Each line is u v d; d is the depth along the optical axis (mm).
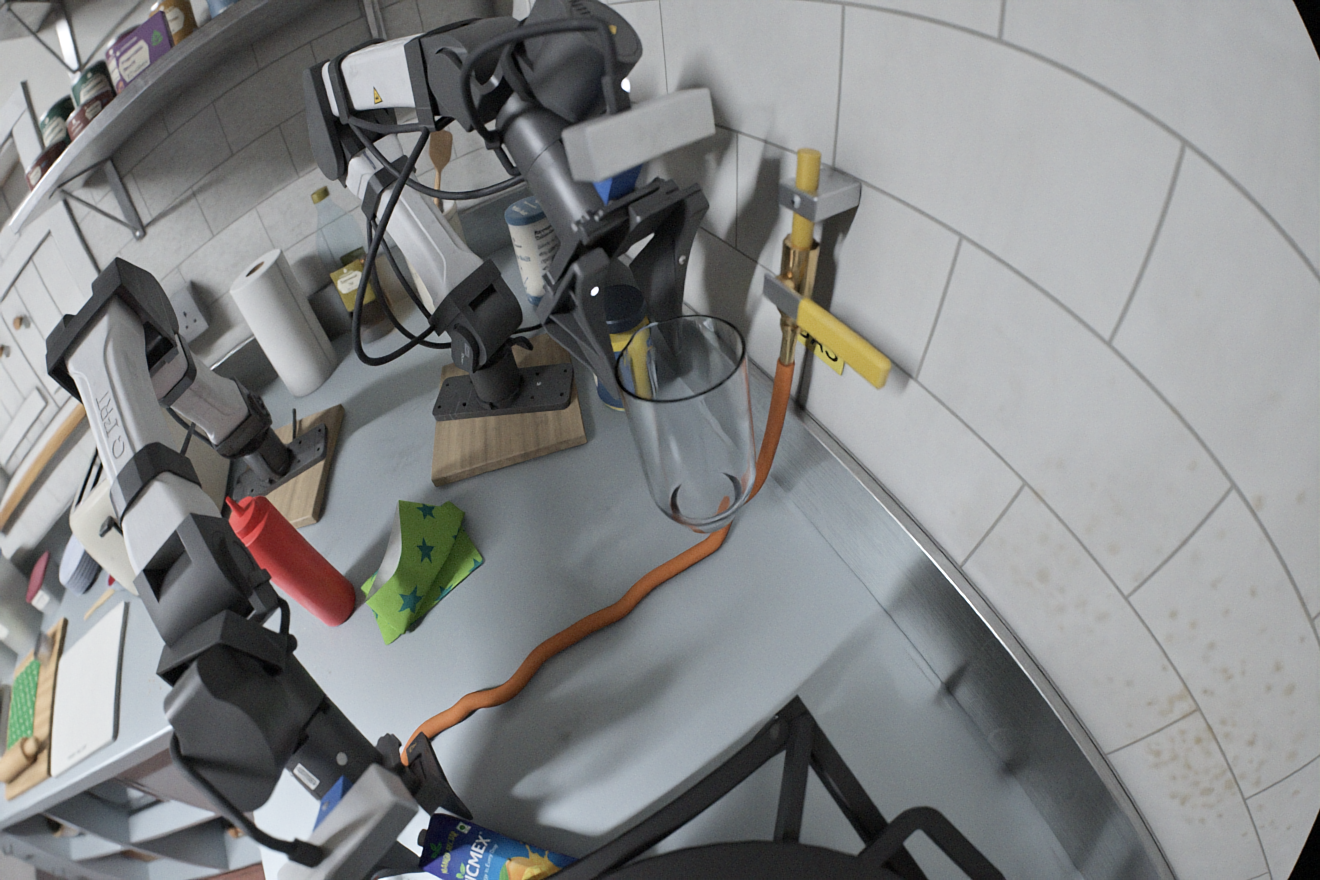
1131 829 108
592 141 187
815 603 384
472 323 455
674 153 405
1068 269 140
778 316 379
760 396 433
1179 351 92
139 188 415
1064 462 174
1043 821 201
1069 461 170
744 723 331
